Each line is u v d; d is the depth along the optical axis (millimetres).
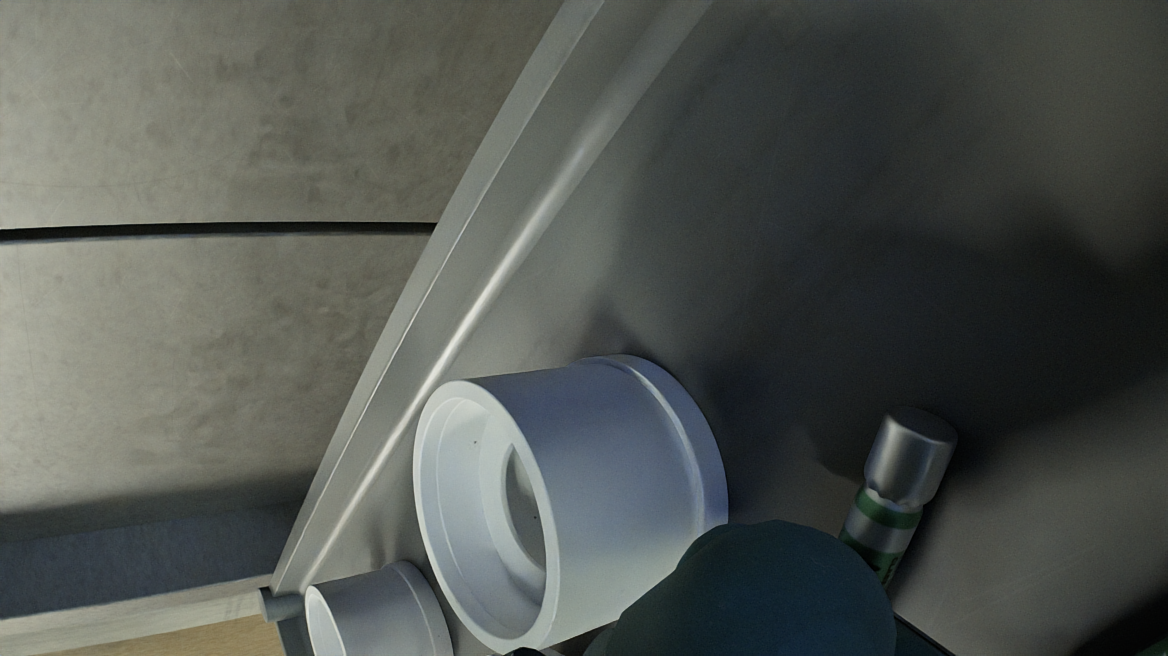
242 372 390
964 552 107
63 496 419
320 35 223
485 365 228
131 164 230
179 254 284
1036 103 92
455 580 163
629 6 141
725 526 122
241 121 240
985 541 104
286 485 570
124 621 566
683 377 158
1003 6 93
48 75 179
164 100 214
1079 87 86
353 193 304
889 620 52
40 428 340
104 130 210
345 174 291
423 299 213
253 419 445
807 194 128
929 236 109
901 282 114
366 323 403
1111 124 83
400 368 246
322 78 241
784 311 135
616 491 133
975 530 105
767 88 133
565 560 123
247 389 409
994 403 102
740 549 54
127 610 498
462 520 174
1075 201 89
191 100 220
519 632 145
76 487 417
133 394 358
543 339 200
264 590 482
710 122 145
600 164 175
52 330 281
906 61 109
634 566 135
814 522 132
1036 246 95
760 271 139
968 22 98
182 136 232
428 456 167
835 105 121
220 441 452
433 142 297
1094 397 89
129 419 377
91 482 421
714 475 147
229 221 282
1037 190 94
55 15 164
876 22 112
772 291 137
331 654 292
